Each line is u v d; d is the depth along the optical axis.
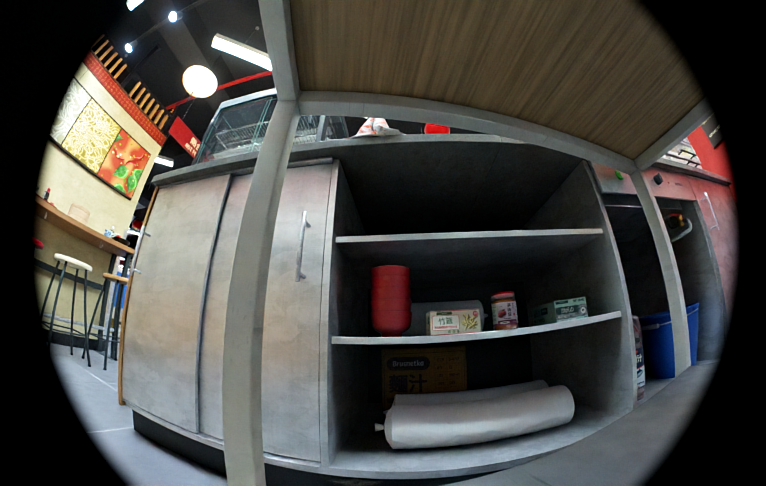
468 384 0.987
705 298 0.486
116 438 0.348
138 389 0.461
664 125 0.375
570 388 0.673
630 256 0.969
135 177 1.779
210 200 0.662
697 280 0.538
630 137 0.450
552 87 0.378
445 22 0.293
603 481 0.114
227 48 1.636
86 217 1.104
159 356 0.498
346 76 0.391
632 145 0.474
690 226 0.535
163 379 0.475
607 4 0.191
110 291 1.487
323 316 0.535
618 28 0.221
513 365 0.995
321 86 0.407
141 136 1.798
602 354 0.545
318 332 0.526
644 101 0.338
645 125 0.398
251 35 1.823
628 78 0.304
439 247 0.658
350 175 0.762
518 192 0.843
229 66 2.261
